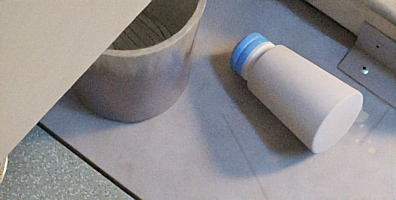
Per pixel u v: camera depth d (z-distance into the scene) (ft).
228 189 2.651
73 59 0.732
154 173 2.659
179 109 2.739
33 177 2.635
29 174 2.638
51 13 0.646
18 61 0.649
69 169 2.650
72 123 2.705
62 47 0.699
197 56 2.808
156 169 2.664
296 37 2.850
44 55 0.680
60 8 0.653
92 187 2.633
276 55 2.644
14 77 0.659
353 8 2.708
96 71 2.409
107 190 2.632
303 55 2.828
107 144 2.685
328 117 2.521
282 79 2.602
